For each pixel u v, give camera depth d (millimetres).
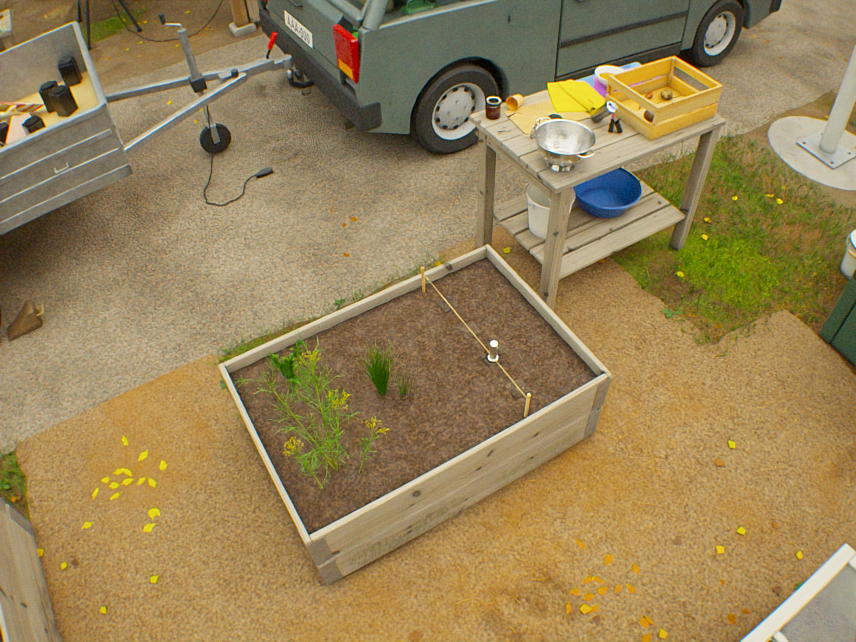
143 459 2599
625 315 3043
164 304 3159
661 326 2995
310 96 4378
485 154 2859
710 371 2821
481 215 3145
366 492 2107
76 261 3388
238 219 3555
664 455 2563
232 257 3360
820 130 4089
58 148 2723
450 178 3733
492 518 2418
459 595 2231
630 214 3146
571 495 2468
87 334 3045
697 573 2238
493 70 3758
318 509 2069
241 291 3201
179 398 2796
